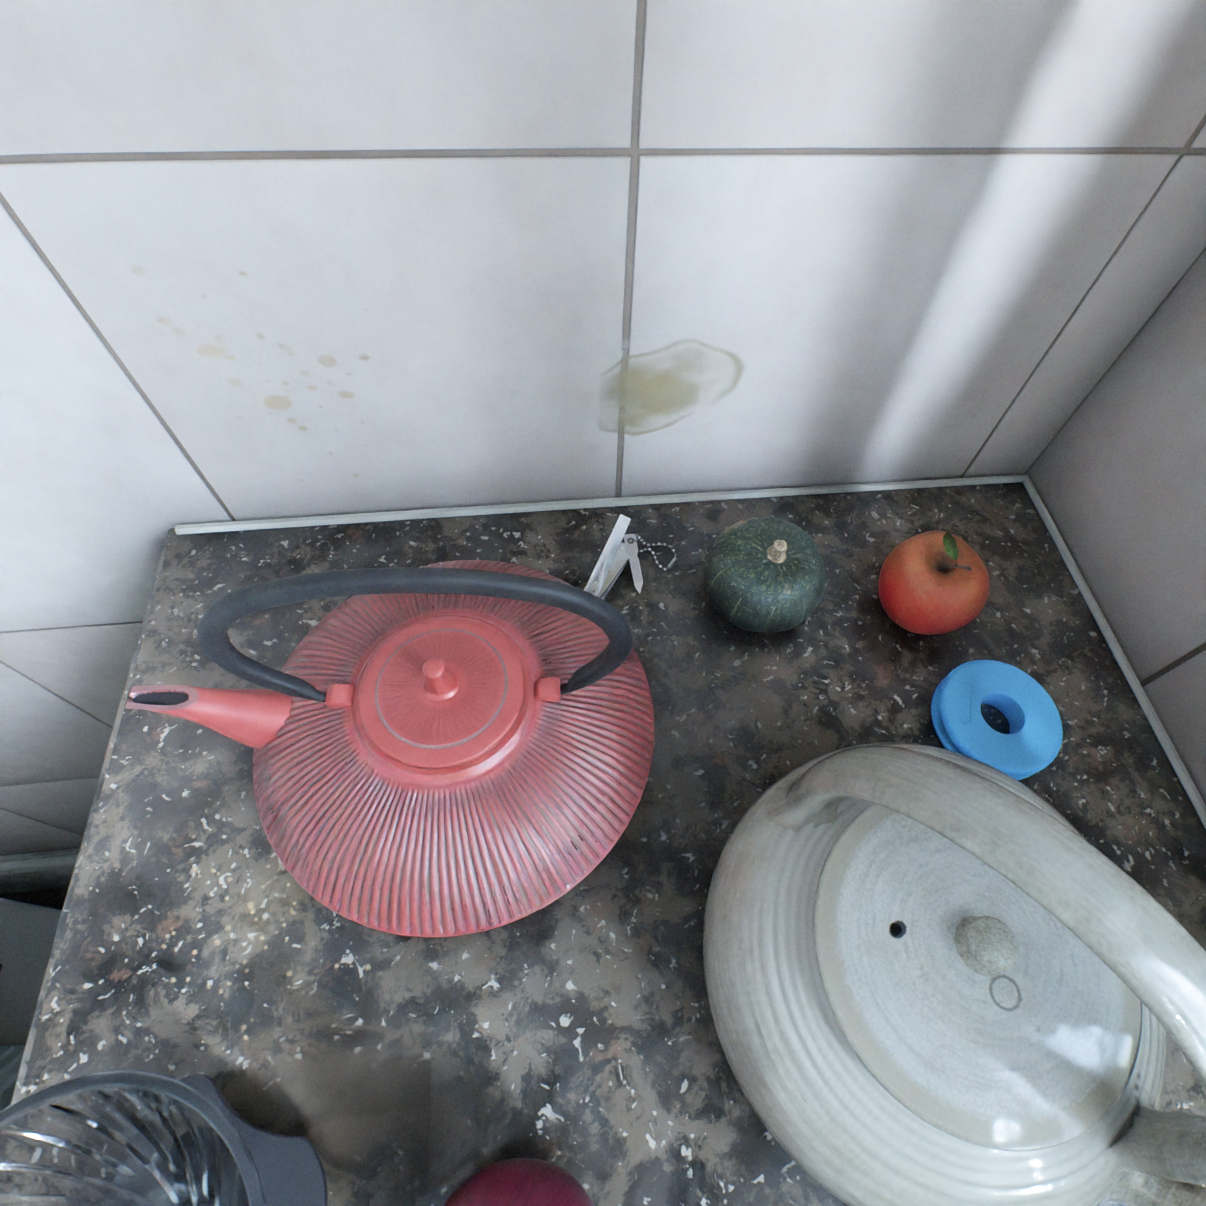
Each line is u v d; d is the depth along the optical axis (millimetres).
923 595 383
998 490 491
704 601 430
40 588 477
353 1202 275
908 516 474
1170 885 355
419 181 278
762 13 244
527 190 287
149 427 369
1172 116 291
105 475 394
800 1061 243
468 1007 311
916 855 263
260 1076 294
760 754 380
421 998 312
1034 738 375
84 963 312
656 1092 298
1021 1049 231
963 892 256
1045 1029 235
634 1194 280
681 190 294
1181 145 302
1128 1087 239
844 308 356
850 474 475
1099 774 384
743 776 373
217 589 417
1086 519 446
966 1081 227
